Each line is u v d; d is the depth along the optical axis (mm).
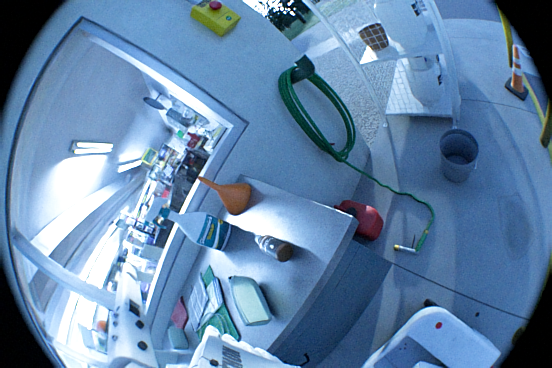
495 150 457
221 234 506
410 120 1113
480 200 514
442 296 496
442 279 547
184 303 561
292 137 849
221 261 494
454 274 502
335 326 514
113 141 1987
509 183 337
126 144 2735
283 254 301
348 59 2352
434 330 284
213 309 389
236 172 726
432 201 787
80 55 367
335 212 293
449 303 441
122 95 1476
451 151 732
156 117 3995
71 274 363
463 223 573
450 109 747
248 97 677
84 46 344
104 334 476
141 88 1921
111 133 1768
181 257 652
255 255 394
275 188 465
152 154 4930
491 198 447
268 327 261
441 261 600
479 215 496
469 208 566
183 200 2985
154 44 395
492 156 477
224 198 532
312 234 307
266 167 803
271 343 236
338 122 1022
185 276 674
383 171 1159
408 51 621
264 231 413
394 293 723
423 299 575
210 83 574
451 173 656
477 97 590
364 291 570
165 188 3535
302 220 342
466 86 683
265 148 779
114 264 6283
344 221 271
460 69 728
